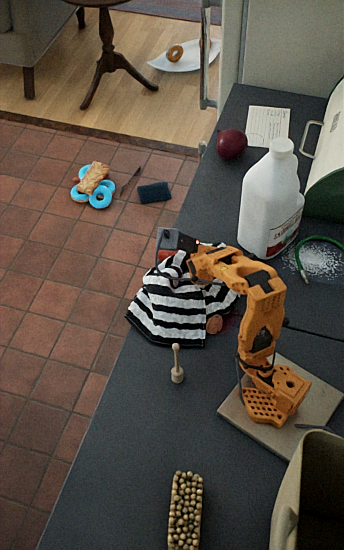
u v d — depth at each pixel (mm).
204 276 1044
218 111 1691
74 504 922
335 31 1409
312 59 1481
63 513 915
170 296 1080
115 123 2898
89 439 985
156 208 2551
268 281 844
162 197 2571
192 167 2699
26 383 2065
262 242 1159
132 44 3306
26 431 1960
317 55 1469
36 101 3018
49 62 3221
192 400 1022
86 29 3409
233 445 973
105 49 2877
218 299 1128
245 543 883
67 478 947
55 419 1983
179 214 1284
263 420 970
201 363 1065
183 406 1016
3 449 1925
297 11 1400
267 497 922
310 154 1388
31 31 2786
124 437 986
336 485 779
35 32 2809
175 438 982
